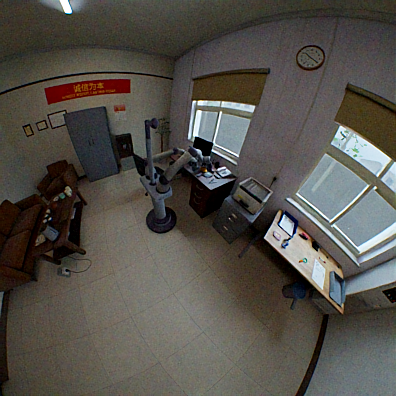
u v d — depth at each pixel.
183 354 0.367
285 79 0.591
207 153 1.804
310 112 0.578
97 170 2.004
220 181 1.516
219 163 1.778
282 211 1.211
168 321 0.639
